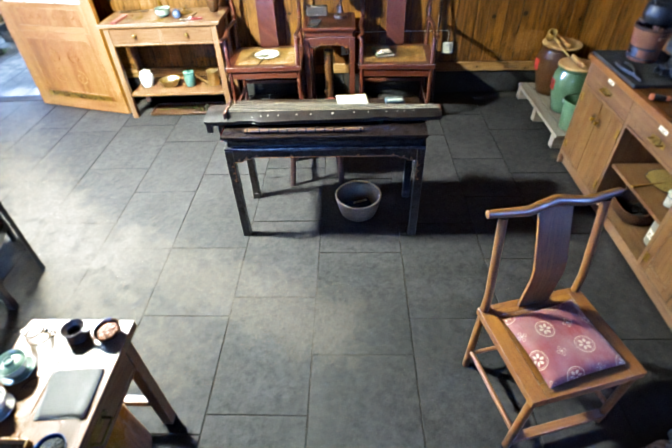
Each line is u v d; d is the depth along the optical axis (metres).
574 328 1.550
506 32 3.654
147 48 3.806
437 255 2.451
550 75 3.483
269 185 2.997
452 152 3.247
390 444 1.688
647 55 2.405
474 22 3.607
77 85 3.822
